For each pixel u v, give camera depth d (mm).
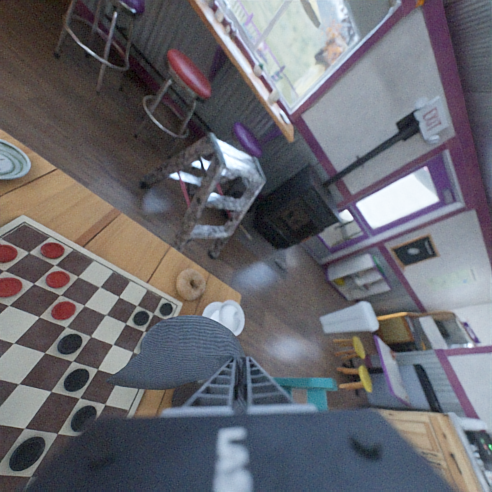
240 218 1427
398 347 3693
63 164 1138
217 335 132
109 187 1282
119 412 337
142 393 370
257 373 110
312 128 2131
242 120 2174
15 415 263
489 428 2067
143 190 1466
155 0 1656
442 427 1917
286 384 718
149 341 152
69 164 1162
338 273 3382
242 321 544
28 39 1311
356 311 2350
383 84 1799
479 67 1491
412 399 2380
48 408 285
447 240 2834
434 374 2572
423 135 1981
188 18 1703
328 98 1932
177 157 1197
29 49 1286
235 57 1500
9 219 348
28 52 1272
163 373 158
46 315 323
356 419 52
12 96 1095
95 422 52
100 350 353
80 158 1224
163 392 405
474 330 3536
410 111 1902
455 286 3449
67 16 1260
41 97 1210
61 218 405
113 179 1327
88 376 323
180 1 1640
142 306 434
